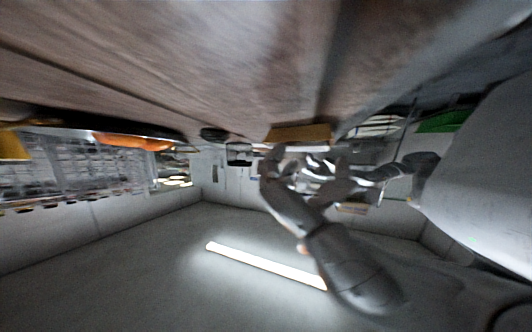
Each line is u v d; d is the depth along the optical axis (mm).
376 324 65
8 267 1195
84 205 1564
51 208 1358
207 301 1034
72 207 1484
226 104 134
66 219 1457
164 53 70
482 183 130
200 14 50
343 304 74
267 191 130
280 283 1208
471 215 137
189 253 1539
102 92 118
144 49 68
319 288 1159
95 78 96
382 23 51
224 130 261
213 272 1297
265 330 872
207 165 2796
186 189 2900
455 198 152
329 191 125
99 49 69
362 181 383
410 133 1704
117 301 1010
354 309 71
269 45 63
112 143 274
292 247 1715
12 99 142
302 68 78
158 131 244
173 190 2622
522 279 123
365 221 2149
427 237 1827
